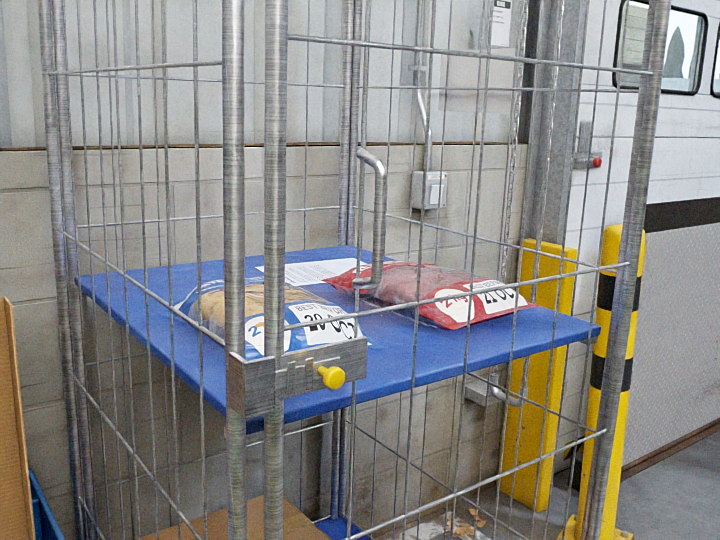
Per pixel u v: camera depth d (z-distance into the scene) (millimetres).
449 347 1010
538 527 2189
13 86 1336
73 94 1380
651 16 1012
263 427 770
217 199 1554
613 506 2042
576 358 2413
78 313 1361
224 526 1526
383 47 709
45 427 1430
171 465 1629
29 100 1359
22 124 1360
